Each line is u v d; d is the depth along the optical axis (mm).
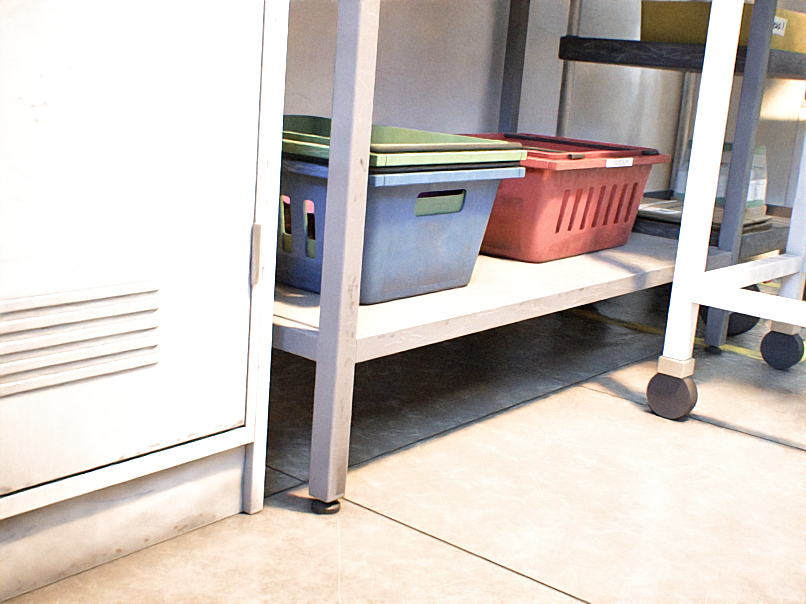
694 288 1454
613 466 1309
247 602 919
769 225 2205
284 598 931
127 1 850
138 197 898
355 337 1079
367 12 994
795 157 2639
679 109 2823
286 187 1247
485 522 1119
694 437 1440
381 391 1531
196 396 997
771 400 1640
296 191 1238
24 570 900
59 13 806
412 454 1296
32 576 907
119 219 888
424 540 1066
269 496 1144
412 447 1319
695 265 1448
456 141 1402
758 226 2143
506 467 1278
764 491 1267
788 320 1373
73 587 921
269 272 1039
